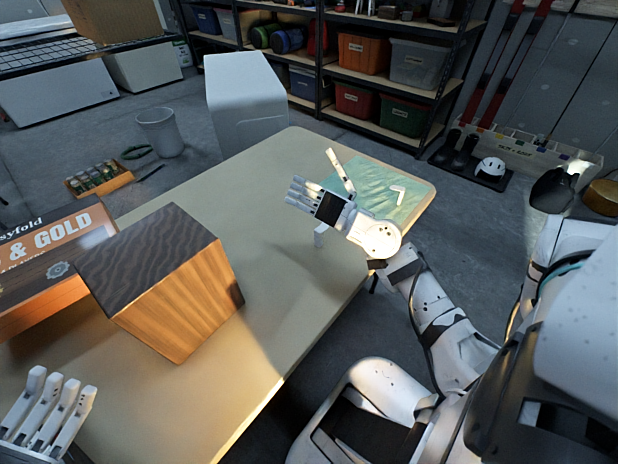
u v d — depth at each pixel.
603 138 1.910
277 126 1.329
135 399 0.516
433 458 0.289
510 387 0.179
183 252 0.444
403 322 1.364
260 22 3.403
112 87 3.226
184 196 0.934
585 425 0.231
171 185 2.143
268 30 2.868
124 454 0.459
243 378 0.543
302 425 1.072
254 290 0.681
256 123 1.286
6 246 0.562
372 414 0.675
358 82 2.332
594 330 0.084
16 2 2.745
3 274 0.514
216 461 0.470
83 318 0.630
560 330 0.091
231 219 0.856
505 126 2.200
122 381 0.538
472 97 2.261
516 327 1.340
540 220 1.858
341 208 0.607
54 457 0.279
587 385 0.084
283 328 0.614
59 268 0.524
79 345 0.586
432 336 0.483
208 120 2.926
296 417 1.090
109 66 3.437
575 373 0.087
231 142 1.322
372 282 1.404
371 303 1.437
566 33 1.742
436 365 0.473
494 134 2.207
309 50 2.727
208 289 0.512
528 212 1.914
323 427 0.790
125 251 0.446
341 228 0.615
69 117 3.019
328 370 1.212
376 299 1.453
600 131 1.900
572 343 0.087
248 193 0.944
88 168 2.102
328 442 0.749
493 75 2.139
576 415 0.234
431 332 0.484
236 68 1.470
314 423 0.776
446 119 2.567
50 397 0.291
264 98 1.224
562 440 0.132
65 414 0.294
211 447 0.467
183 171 2.273
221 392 0.526
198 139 2.643
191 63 4.221
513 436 0.148
